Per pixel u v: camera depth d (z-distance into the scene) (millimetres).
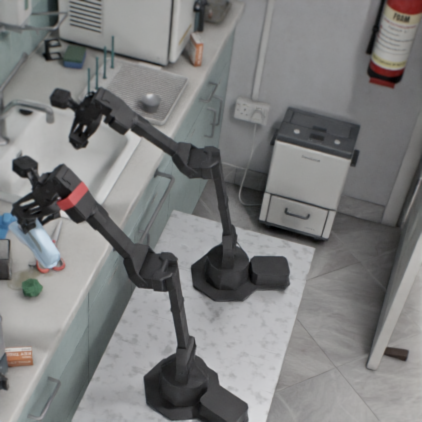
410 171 3631
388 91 3408
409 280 2898
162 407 2171
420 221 2977
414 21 3020
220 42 3079
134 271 1873
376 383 3244
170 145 2173
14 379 1970
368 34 3259
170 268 1922
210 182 3939
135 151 2594
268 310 2455
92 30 2882
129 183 2490
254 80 3542
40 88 2757
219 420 2130
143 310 2399
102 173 2702
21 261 2227
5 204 2367
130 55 2912
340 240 3773
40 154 2691
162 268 1896
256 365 2312
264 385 2269
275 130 3507
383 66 3158
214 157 2220
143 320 2374
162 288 1893
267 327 2411
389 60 3133
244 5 3293
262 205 3626
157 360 2284
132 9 2783
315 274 3608
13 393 1944
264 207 3630
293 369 3243
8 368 1989
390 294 3253
